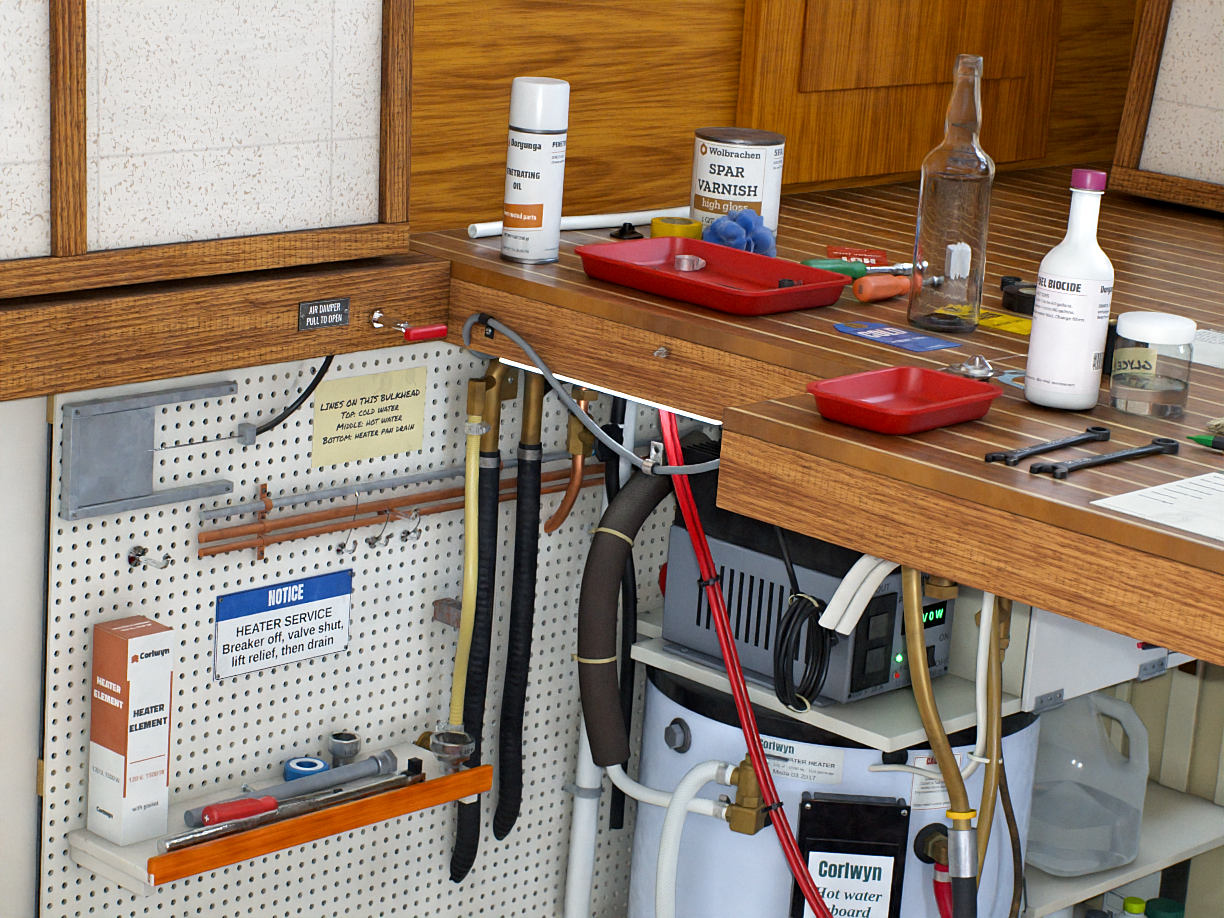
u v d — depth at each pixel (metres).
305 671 3.526
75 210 3.002
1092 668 3.783
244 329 3.181
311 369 3.425
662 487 3.770
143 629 3.264
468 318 3.353
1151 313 2.902
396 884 3.717
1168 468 2.680
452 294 3.383
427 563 3.630
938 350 3.096
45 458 3.208
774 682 3.530
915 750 3.622
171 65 3.071
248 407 3.372
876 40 3.979
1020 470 2.635
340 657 3.561
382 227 3.299
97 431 3.211
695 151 3.611
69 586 3.247
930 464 2.632
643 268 3.256
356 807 3.420
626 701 3.833
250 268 3.175
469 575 3.545
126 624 3.277
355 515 3.504
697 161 3.604
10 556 3.204
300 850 3.592
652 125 3.768
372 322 3.303
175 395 3.272
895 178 4.141
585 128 3.684
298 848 3.582
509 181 3.381
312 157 3.226
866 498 2.677
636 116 3.744
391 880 3.709
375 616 3.592
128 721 3.255
